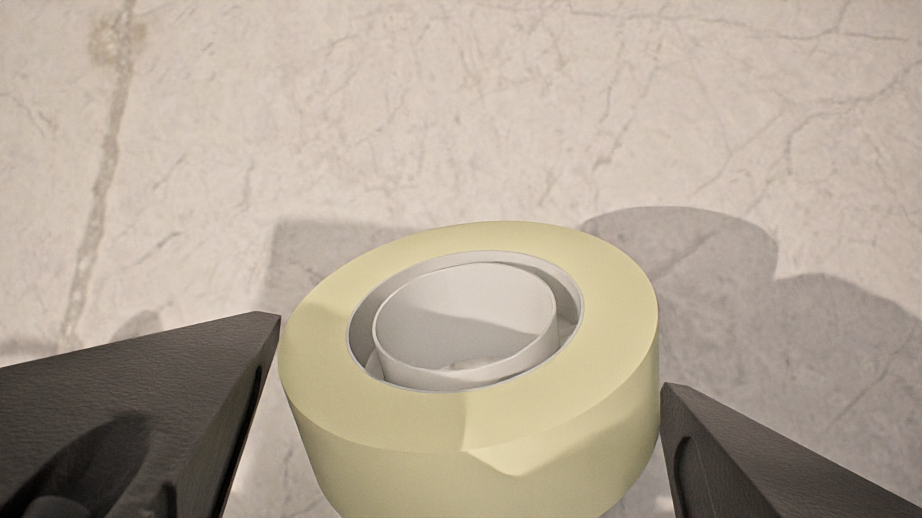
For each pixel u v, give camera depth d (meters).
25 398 0.072
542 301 0.112
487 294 0.120
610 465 0.092
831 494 0.087
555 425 0.084
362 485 0.091
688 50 0.226
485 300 0.121
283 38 0.226
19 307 0.213
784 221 0.218
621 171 0.220
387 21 0.227
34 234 0.217
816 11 0.228
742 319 0.214
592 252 0.115
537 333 0.118
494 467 0.084
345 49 0.226
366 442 0.086
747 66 0.226
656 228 0.218
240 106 0.223
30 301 0.214
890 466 0.207
